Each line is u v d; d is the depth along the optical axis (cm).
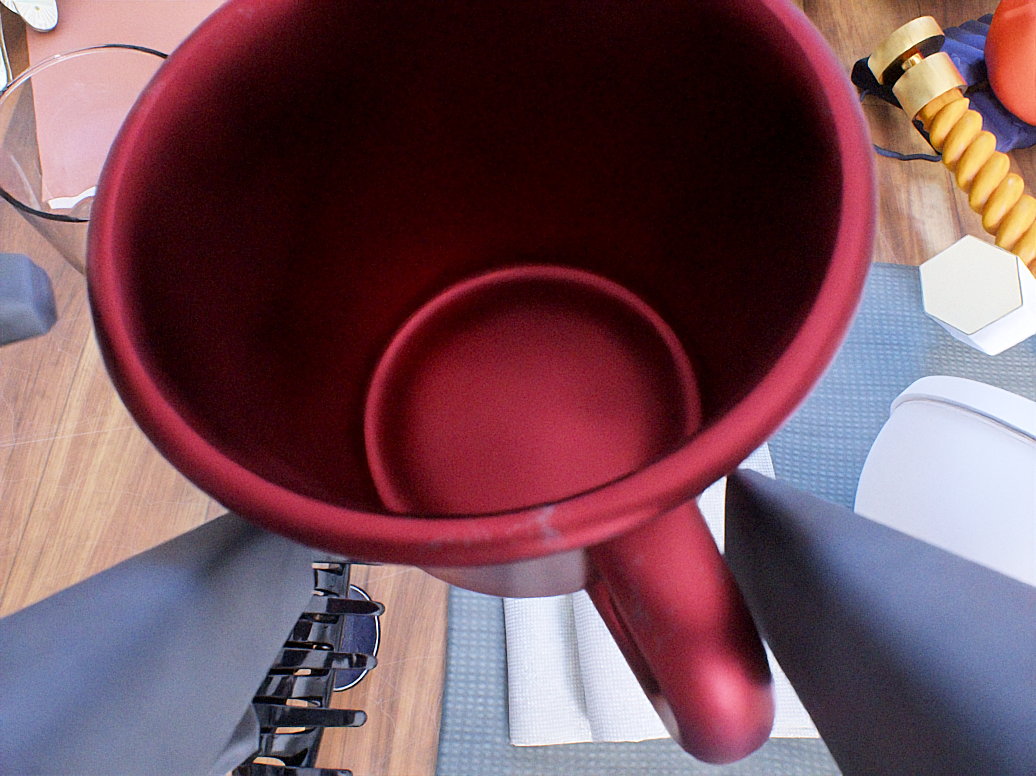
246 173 10.6
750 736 7.9
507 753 29.5
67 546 31.8
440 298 16.7
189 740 6.6
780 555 8.0
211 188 10.1
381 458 15.4
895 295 38.6
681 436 14.9
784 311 8.3
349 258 13.8
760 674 7.6
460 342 16.0
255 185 10.9
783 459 35.0
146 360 7.7
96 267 8.2
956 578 6.3
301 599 9.9
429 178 13.7
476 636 31.0
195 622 6.8
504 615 31.5
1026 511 20.5
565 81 11.9
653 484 6.6
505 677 30.6
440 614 31.6
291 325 12.6
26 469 33.0
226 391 9.3
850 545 7.1
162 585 6.9
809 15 46.4
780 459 34.9
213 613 7.2
